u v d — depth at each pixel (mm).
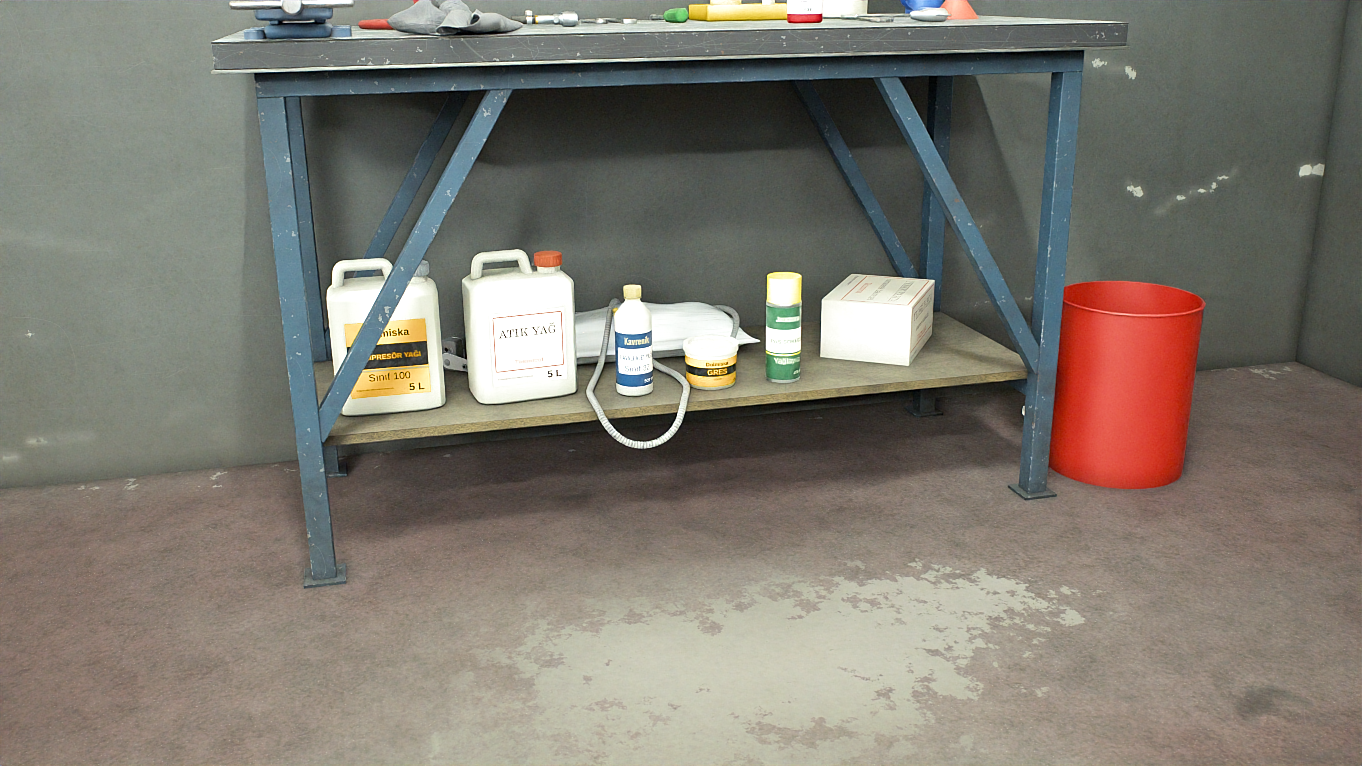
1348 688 1736
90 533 2289
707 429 2787
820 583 2065
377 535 2267
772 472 2537
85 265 2410
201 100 2372
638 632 1916
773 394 2241
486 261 2170
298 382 1975
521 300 2154
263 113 1839
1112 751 1603
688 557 2165
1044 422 2358
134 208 2401
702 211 2694
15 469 2494
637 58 1901
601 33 1880
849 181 2650
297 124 2326
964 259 2891
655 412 2193
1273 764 1570
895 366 2393
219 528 2304
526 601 2017
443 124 2398
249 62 1767
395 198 2419
